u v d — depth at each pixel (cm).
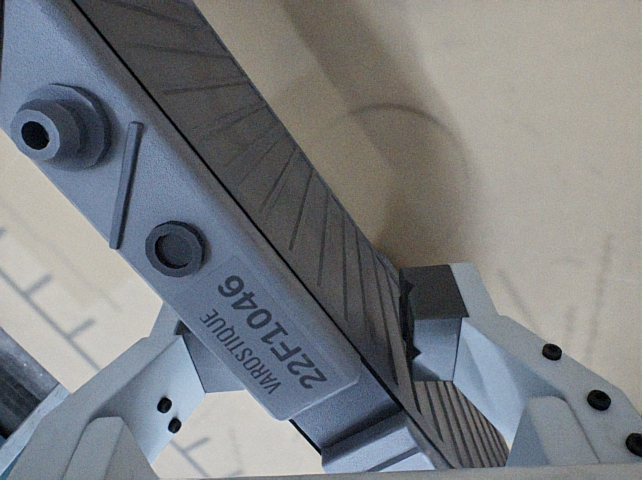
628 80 14.2
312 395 7.2
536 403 6.0
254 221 6.8
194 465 21.7
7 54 5.6
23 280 18.3
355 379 7.2
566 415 5.8
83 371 19.9
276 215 8.1
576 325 17.5
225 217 6.3
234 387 8.9
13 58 5.6
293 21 14.1
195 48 9.7
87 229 17.3
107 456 6.0
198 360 8.4
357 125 15.2
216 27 14.3
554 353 6.5
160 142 5.9
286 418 7.5
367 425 8.1
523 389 6.8
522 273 16.8
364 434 8.0
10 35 5.5
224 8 14.1
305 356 7.0
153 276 6.6
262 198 8.0
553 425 5.7
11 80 5.7
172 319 8.3
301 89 14.9
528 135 15.0
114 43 6.1
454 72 14.4
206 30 12.0
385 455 7.8
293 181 10.8
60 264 17.9
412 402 8.7
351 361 7.1
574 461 5.3
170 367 7.9
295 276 7.1
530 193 15.7
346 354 7.1
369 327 8.9
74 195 6.2
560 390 6.1
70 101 5.5
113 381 7.1
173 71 7.7
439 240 16.6
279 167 10.4
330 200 13.2
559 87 14.4
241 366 7.1
